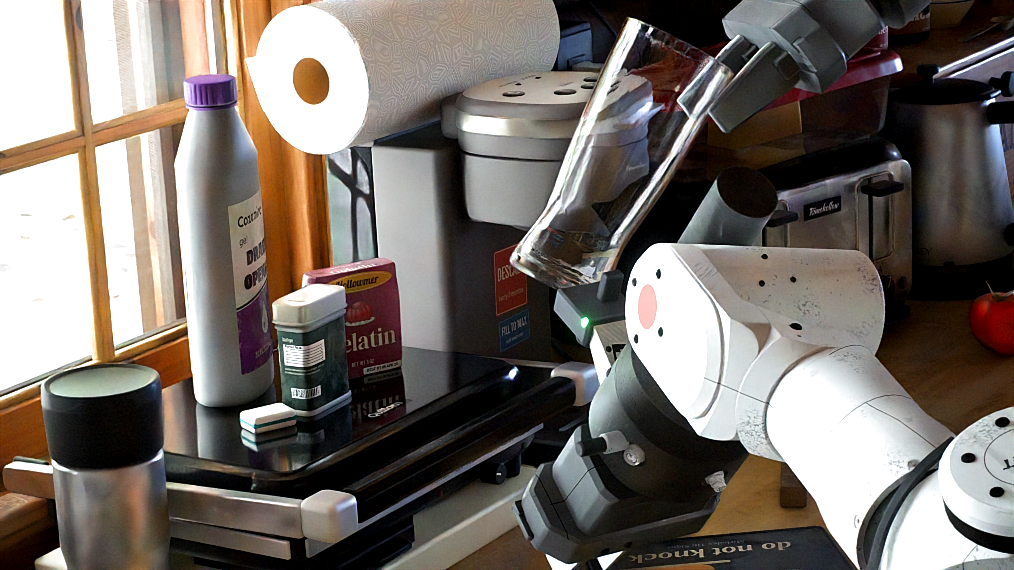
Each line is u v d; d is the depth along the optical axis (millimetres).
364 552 1795
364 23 2012
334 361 1879
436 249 2070
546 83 2080
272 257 2232
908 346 2395
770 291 1228
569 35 2530
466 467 1895
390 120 2041
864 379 1138
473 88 2074
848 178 2357
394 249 2094
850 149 2388
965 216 2531
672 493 1315
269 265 2229
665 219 2287
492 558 1906
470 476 1904
